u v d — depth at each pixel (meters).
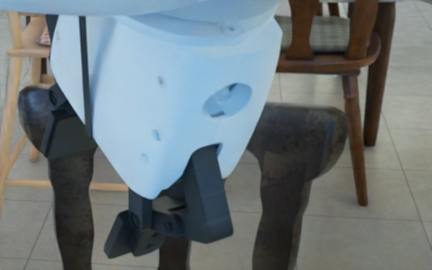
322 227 2.412
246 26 0.332
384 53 2.719
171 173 0.373
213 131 0.357
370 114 2.820
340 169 2.733
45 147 0.482
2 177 2.371
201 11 0.313
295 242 1.256
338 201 2.543
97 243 2.390
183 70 0.330
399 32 3.977
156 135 0.361
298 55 2.404
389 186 2.614
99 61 0.377
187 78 0.331
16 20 2.258
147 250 0.444
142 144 0.369
